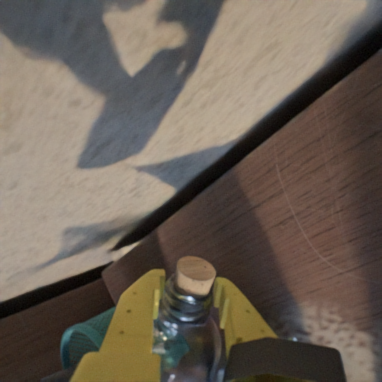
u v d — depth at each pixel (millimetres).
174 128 210
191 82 172
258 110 255
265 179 267
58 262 361
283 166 256
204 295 128
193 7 126
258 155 268
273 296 278
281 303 275
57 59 116
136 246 378
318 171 241
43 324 405
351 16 195
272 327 283
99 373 74
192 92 182
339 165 231
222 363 324
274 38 174
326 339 255
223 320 130
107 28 115
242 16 145
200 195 311
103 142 182
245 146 322
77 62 122
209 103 204
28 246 269
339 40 216
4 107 124
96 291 469
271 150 261
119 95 152
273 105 261
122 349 96
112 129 175
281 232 265
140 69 143
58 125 149
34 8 96
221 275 309
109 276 418
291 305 269
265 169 266
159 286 128
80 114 150
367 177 222
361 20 206
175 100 180
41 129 146
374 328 233
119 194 267
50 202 216
